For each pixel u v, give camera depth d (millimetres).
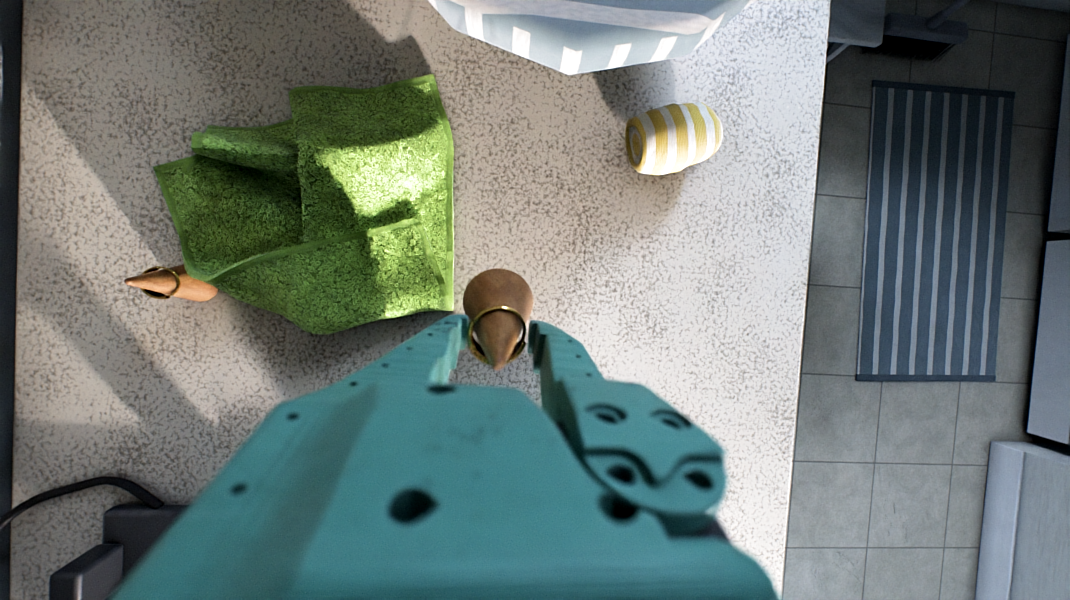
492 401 53
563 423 62
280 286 232
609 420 56
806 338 1268
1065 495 1167
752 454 297
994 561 1313
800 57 289
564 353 101
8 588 264
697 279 288
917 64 1269
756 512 299
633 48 170
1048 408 1283
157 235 253
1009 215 1320
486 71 268
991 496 1331
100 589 232
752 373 294
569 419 56
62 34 244
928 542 1336
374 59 261
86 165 248
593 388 63
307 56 257
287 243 256
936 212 1289
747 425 296
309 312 235
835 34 976
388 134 244
